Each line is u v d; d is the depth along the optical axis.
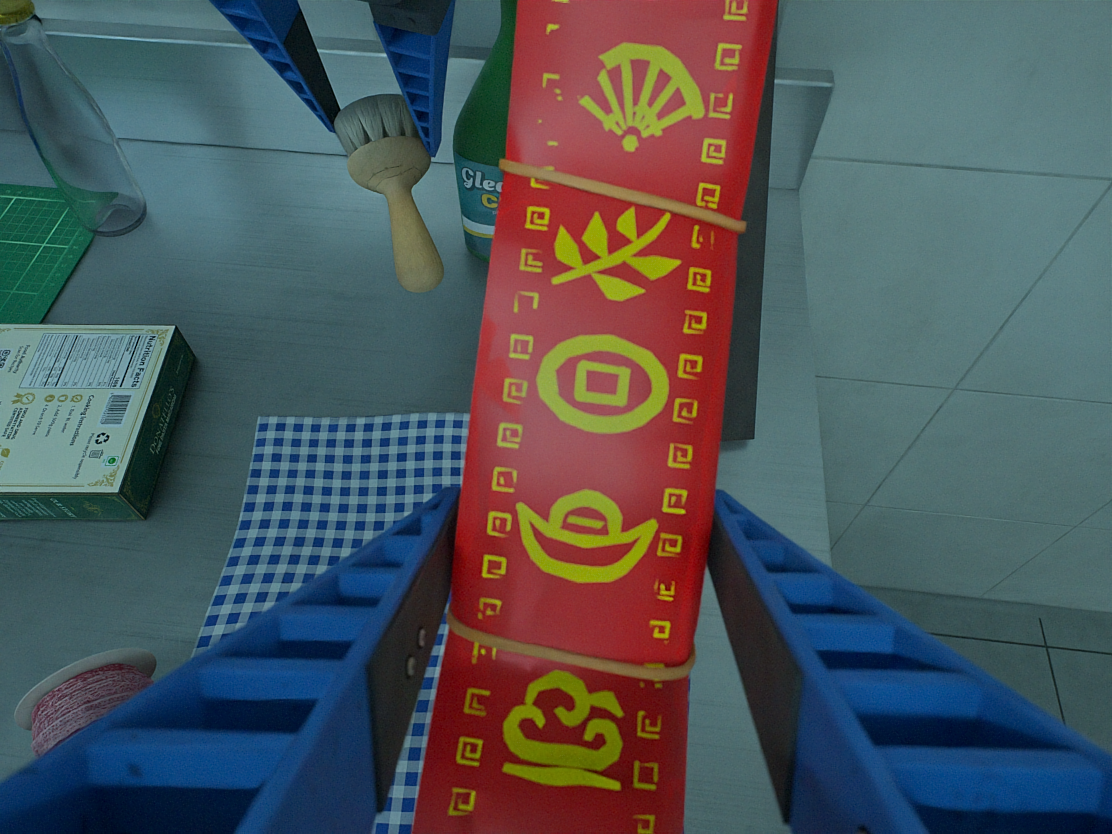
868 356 0.845
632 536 0.145
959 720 0.092
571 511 0.146
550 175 0.150
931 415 0.923
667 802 0.140
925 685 0.091
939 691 0.091
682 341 0.147
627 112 0.150
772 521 0.482
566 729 0.144
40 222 0.625
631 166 0.151
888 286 0.753
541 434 0.146
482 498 0.147
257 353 0.555
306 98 0.432
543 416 0.146
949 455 0.991
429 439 0.514
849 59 0.566
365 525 0.480
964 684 0.091
